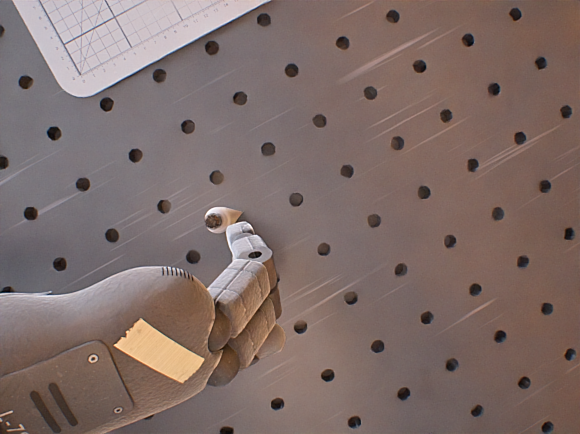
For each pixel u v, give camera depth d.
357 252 0.340
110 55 0.324
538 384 0.350
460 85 0.342
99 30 0.323
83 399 0.119
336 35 0.335
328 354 0.340
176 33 0.326
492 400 0.348
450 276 0.344
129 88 0.327
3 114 0.322
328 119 0.336
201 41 0.330
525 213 0.347
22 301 0.117
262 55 0.332
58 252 0.327
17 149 0.323
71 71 0.322
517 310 0.348
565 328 0.350
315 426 0.340
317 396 0.340
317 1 0.334
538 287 0.348
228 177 0.333
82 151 0.326
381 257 0.341
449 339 0.345
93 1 0.322
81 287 0.328
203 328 0.136
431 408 0.345
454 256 0.344
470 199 0.344
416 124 0.340
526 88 0.345
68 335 0.115
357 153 0.338
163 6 0.325
